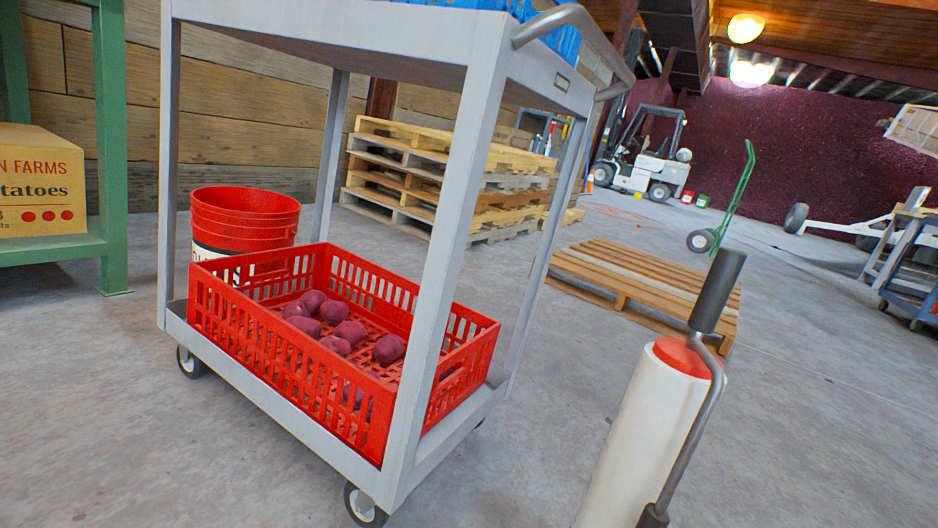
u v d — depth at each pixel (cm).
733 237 670.6
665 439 58.3
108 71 109.8
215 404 95.8
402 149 259.9
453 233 52.9
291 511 76.0
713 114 1745.5
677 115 1005.1
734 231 769.2
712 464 116.3
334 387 89.8
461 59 49.4
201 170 212.4
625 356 168.9
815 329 269.7
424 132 253.5
